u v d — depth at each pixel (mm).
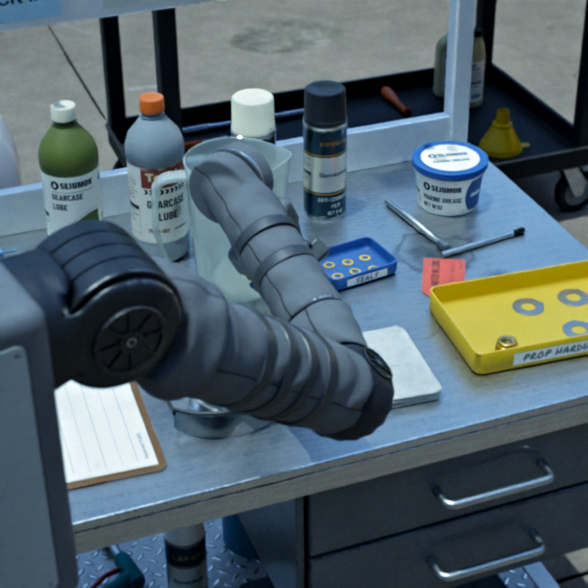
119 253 1055
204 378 1123
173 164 1881
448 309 1841
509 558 1753
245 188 1532
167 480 1548
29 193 2009
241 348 1158
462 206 2063
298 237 1502
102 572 2272
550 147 3713
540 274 1875
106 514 1499
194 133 3797
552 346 1724
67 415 1645
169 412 1657
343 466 1589
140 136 1860
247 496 1558
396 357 1724
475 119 3870
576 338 1729
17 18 1863
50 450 984
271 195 1536
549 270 1876
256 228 1497
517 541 1800
